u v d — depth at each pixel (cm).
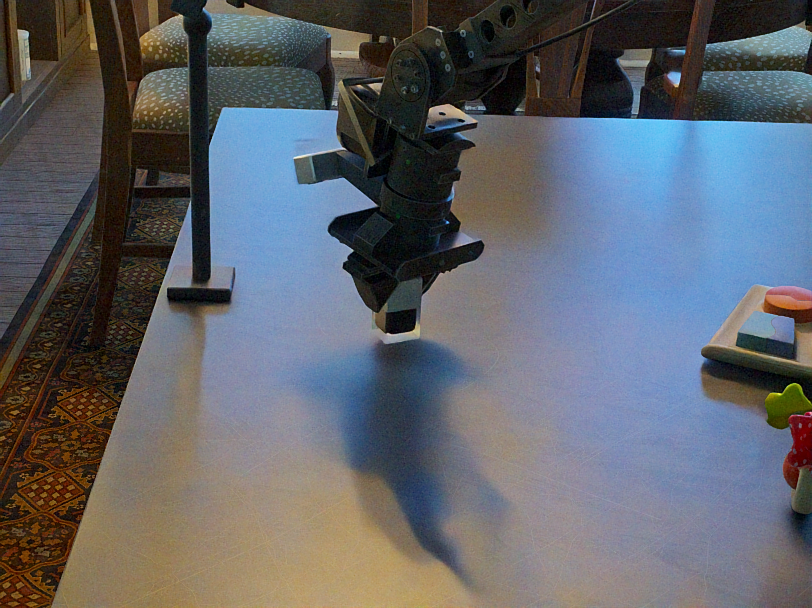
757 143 199.0
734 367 133.8
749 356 131.2
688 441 120.5
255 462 114.9
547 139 197.4
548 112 239.0
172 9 129.8
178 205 377.6
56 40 473.6
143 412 121.9
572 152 192.4
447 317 141.9
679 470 116.0
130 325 308.8
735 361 132.3
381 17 264.0
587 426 122.3
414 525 107.2
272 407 123.5
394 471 114.3
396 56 124.1
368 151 129.8
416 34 122.7
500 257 157.0
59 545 231.4
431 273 135.9
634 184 181.1
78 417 270.4
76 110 456.2
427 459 116.2
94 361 292.3
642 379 130.8
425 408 124.3
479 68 122.9
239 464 114.5
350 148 134.2
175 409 122.6
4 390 279.6
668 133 201.9
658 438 120.8
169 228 362.2
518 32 115.9
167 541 104.2
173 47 331.9
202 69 137.4
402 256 130.4
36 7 469.9
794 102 300.6
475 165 185.9
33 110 439.9
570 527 107.7
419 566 102.3
